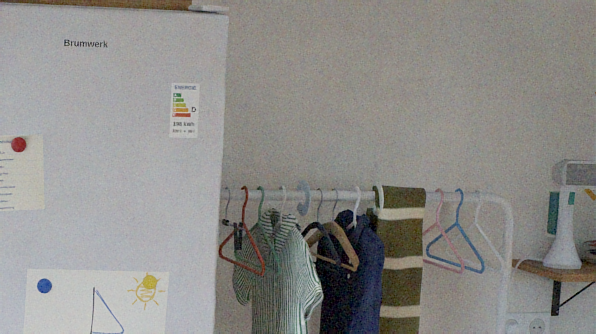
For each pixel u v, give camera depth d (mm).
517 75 4041
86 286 3070
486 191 4070
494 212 4088
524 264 4065
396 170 3974
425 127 3980
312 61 3848
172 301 3135
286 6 3801
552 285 4185
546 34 4049
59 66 2978
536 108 4076
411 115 3961
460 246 4072
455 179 4034
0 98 2951
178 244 3119
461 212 4056
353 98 3901
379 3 3880
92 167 3033
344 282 3697
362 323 3609
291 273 3513
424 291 4060
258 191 3556
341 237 3579
